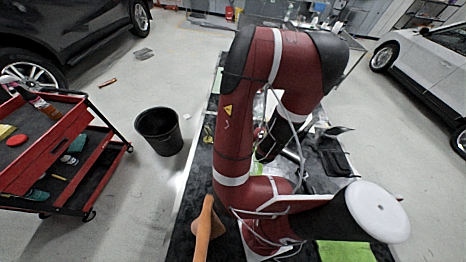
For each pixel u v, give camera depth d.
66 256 1.134
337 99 2.886
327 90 0.283
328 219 0.236
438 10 4.898
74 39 2.056
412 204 1.705
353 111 2.699
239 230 0.681
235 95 0.247
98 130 1.404
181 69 2.941
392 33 3.490
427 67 2.777
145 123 1.568
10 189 0.751
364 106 2.838
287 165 0.922
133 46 3.310
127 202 1.403
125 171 1.581
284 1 4.506
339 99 2.893
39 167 0.859
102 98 2.211
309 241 0.684
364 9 5.003
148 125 1.620
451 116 2.418
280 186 0.428
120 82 2.486
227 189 0.364
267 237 0.505
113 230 1.262
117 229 1.269
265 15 4.819
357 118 2.584
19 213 1.264
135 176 1.560
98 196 1.408
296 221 0.329
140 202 1.415
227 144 0.299
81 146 1.238
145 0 3.460
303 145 1.036
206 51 3.553
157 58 3.102
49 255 1.127
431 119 2.813
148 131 1.642
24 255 1.113
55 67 1.877
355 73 3.700
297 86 0.270
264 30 0.224
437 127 2.677
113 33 2.707
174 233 0.648
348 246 0.686
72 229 1.237
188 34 4.076
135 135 1.873
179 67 2.978
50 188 1.061
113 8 2.588
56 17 1.810
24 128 0.940
